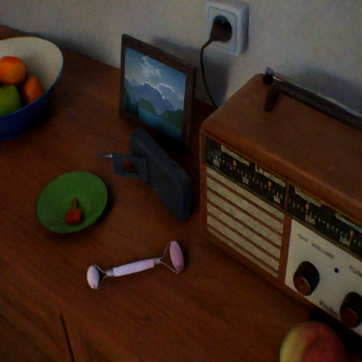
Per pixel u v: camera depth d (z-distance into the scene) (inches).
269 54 35.84
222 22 35.27
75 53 47.14
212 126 25.78
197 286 28.35
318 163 23.06
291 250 25.26
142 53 36.12
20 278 30.11
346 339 25.35
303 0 32.35
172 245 29.56
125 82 38.06
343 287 23.68
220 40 36.06
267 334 25.96
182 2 38.40
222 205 27.69
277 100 26.62
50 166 36.09
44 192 33.26
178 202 30.79
